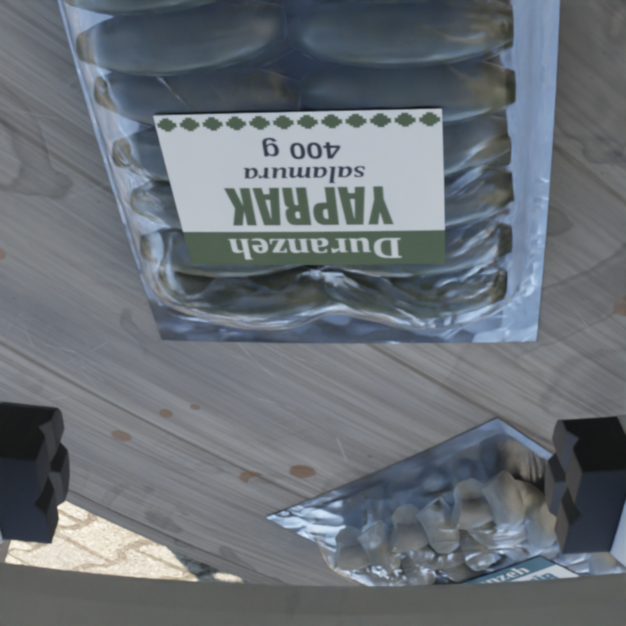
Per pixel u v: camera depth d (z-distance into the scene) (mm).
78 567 1953
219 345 385
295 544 494
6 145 326
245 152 276
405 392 396
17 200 343
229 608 94
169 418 423
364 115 264
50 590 94
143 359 396
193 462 446
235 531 490
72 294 373
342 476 443
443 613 94
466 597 97
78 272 364
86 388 414
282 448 431
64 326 387
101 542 1841
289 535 488
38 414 141
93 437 441
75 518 1789
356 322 368
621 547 136
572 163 313
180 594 96
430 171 275
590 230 331
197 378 401
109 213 343
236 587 98
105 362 400
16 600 91
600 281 347
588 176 316
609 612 93
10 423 138
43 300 378
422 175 276
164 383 405
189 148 276
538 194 321
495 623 92
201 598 95
